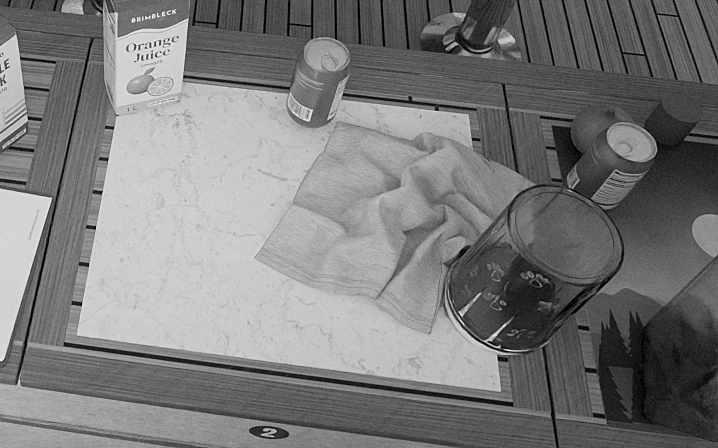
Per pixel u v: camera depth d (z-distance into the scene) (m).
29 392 0.996
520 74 1.161
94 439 1.107
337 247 0.974
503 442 0.868
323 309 0.955
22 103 1.051
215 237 1.010
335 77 1.017
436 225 1.012
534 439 0.870
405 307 0.950
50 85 1.151
